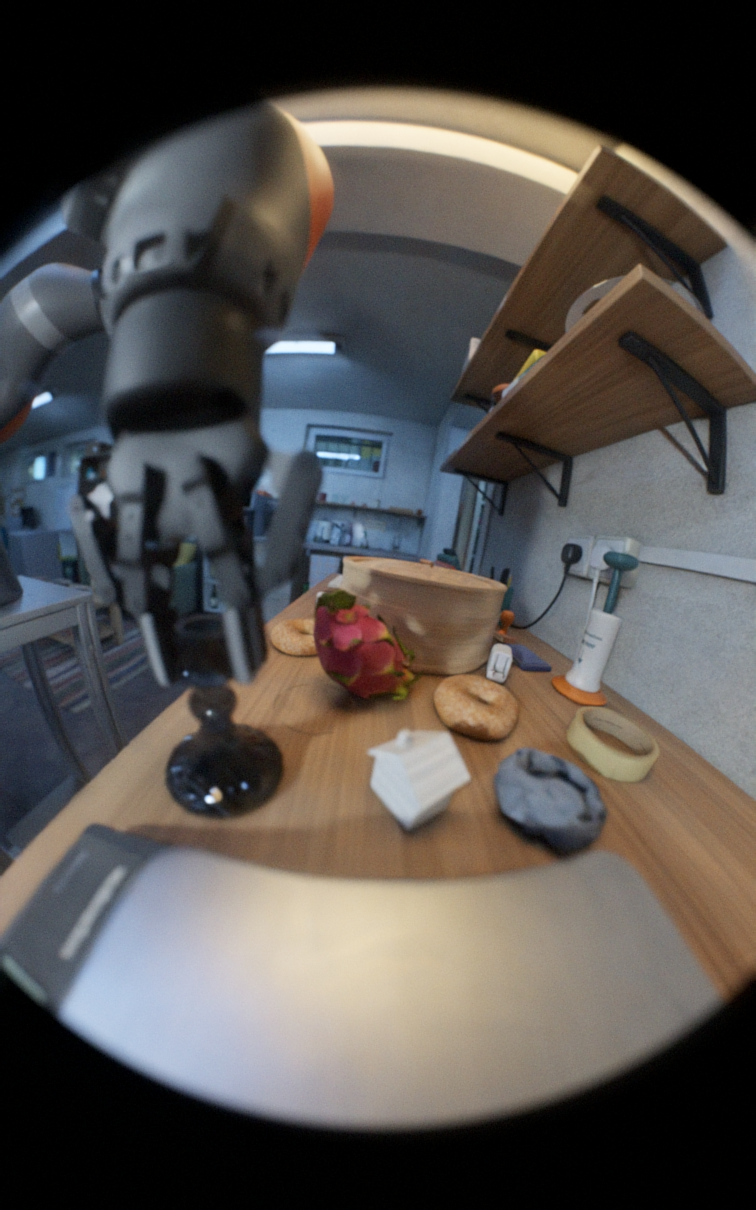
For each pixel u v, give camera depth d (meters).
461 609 0.301
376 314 0.985
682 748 0.184
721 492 0.185
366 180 0.225
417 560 2.144
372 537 2.658
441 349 1.217
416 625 0.304
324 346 1.202
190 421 0.082
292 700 0.229
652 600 0.310
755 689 0.139
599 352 0.191
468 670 0.341
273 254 0.057
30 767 0.498
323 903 0.055
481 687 0.257
